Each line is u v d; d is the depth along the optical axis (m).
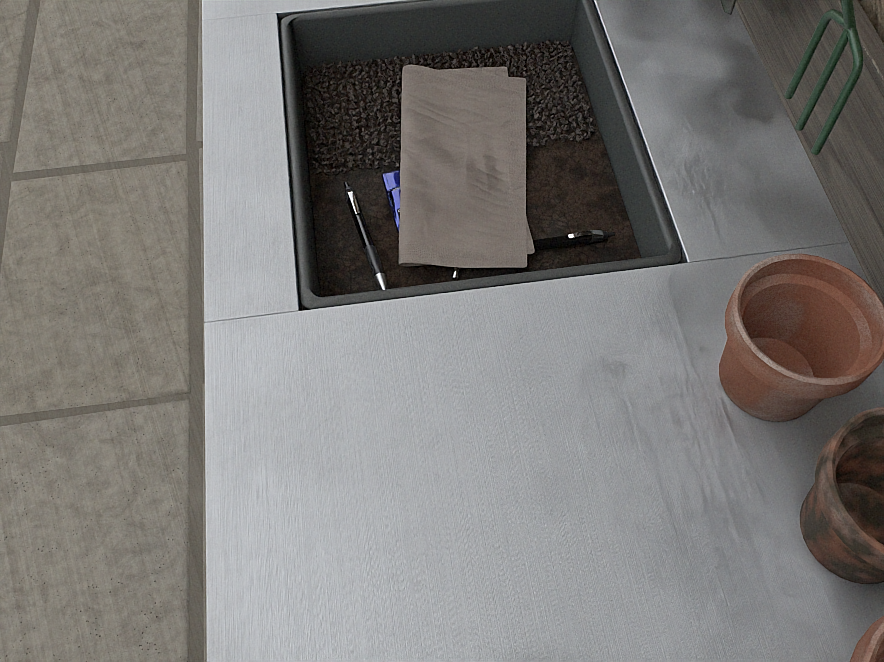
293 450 0.661
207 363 0.700
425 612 0.599
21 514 1.529
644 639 0.590
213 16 0.915
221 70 0.873
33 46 2.146
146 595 1.454
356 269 0.828
